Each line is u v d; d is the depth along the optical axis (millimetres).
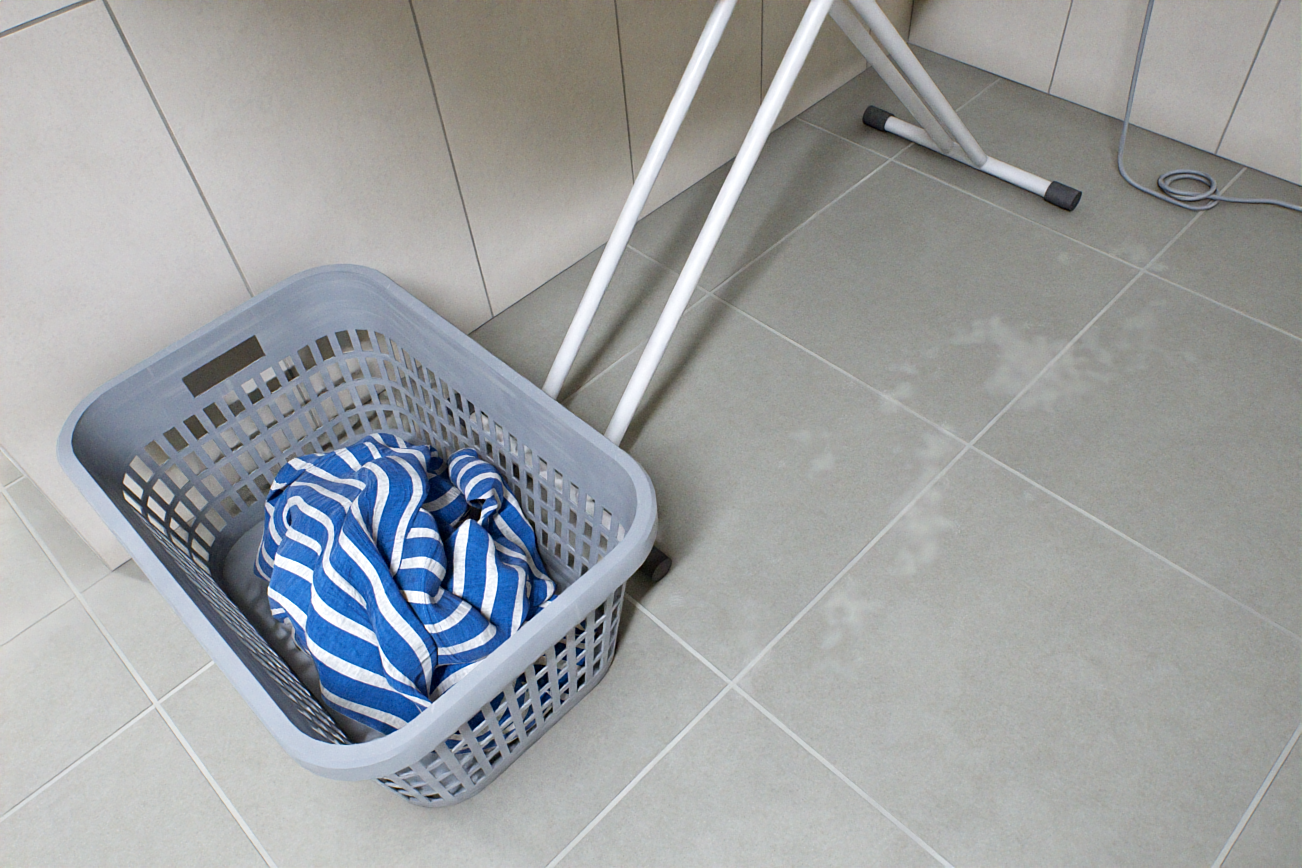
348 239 1212
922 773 985
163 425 1100
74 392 1059
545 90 1317
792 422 1299
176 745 1058
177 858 979
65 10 872
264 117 1054
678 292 1125
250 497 1277
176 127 993
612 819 976
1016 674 1047
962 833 945
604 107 1413
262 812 1003
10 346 986
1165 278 1433
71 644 1149
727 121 1636
